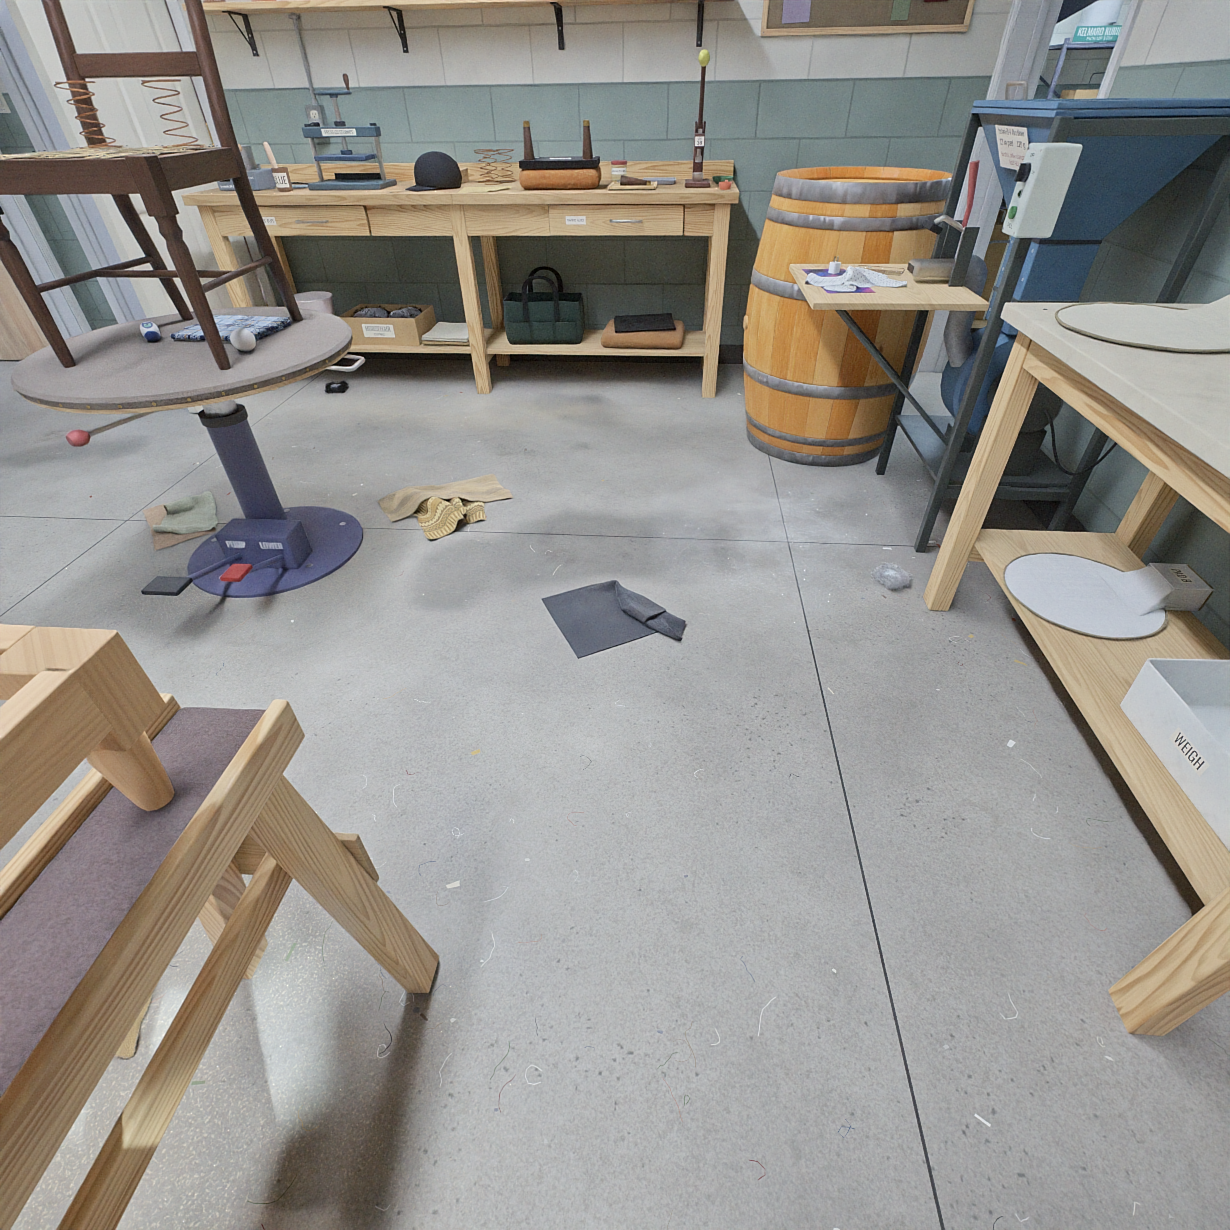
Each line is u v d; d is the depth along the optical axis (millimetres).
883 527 2198
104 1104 955
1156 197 1752
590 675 1652
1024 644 1724
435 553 2106
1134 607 1438
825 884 1207
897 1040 1007
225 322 1825
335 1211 859
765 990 1065
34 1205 868
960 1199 861
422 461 2645
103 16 2503
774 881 1213
